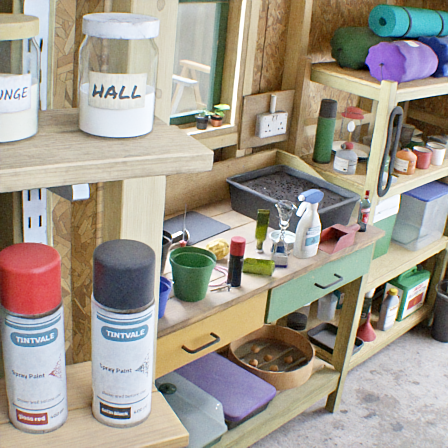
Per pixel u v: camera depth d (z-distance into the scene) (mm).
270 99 2601
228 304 1923
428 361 3215
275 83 2726
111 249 672
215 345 1976
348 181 2676
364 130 3243
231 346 2744
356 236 2400
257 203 2402
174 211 2430
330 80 2617
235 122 2527
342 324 2812
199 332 1898
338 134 3186
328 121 2728
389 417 2805
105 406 715
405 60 2440
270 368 2647
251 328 2081
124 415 717
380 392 2965
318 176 2613
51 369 674
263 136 2595
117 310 663
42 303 638
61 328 673
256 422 2396
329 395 2792
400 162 2787
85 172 546
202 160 594
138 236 936
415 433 2714
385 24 2667
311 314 3306
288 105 2694
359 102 3223
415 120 3471
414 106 3441
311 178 2587
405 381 3053
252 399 2386
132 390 707
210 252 1928
